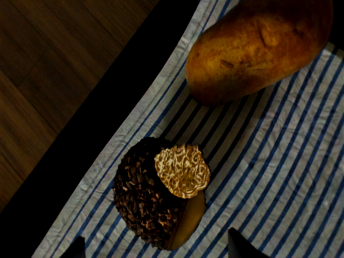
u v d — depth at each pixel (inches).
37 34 55.88
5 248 14.59
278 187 14.47
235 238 8.29
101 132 15.15
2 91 54.71
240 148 14.77
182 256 14.22
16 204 14.85
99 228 14.50
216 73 13.54
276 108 14.96
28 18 56.35
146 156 13.08
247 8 13.53
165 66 15.41
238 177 14.60
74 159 15.03
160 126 15.03
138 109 15.18
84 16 56.00
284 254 14.07
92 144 15.09
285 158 14.63
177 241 13.59
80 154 15.05
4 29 56.24
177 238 13.58
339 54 15.17
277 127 14.84
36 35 55.86
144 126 15.05
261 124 14.88
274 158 14.65
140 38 15.72
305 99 14.95
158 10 15.88
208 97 14.00
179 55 15.46
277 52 13.17
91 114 15.29
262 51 13.16
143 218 12.84
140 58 15.58
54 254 14.42
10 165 52.92
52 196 14.83
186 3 15.87
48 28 55.95
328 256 13.99
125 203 13.00
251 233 14.24
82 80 54.44
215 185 14.59
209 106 14.43
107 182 14.76
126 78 15.47
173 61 15.43
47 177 14.96
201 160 12.37
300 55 13.33
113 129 15.15
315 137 14.71
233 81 13.52
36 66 55.09
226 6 15.71
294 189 14.43
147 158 13.05
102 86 15.46
